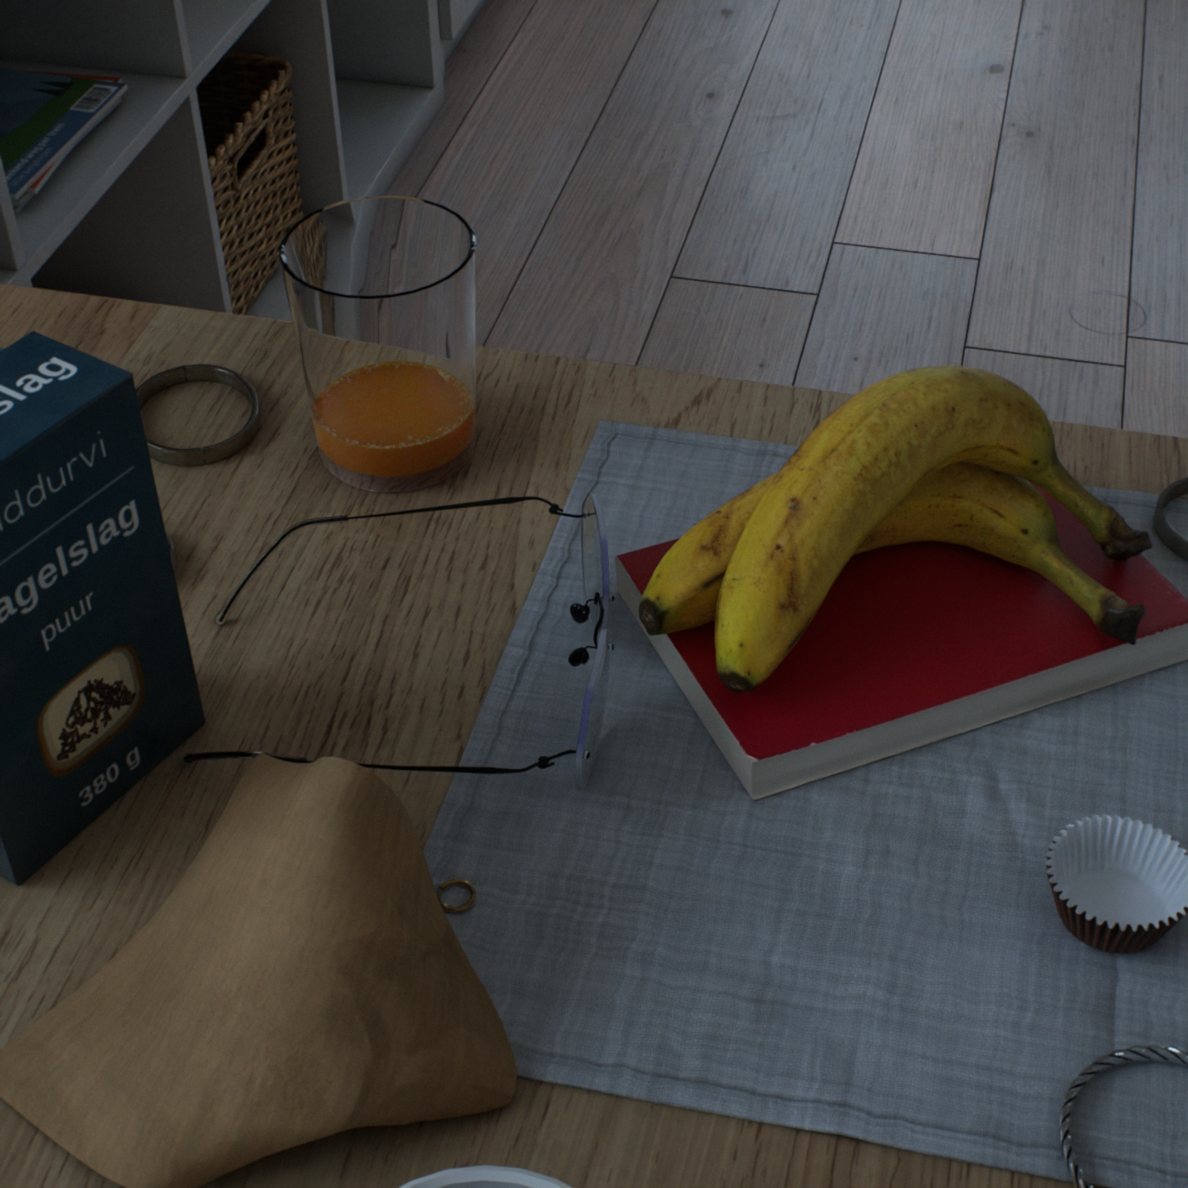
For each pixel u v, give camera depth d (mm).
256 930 524
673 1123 534
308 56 2158
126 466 570
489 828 615
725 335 2163
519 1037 555
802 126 2535
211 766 639
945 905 589
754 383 803
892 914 586
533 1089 543
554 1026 557
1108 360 2118
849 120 2547
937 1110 535
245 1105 508
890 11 2799
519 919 587
